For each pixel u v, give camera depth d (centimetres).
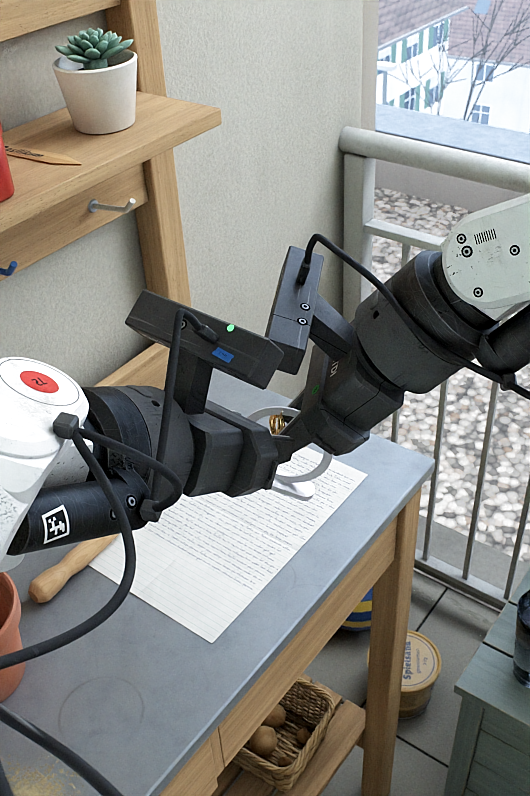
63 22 86.3
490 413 151.2
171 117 85.1
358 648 181.5
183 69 103.1
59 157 77.5
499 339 58.3
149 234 105.0
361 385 62.6
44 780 71.9
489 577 186.4
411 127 352.8
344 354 64.8
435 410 245.0
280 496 98.4
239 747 88.8
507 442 232.4
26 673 80.7
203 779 82.0
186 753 73.8
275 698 92.3
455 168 127.6
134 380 109.4
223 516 96.3
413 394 251.5
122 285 108.1
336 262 152.1
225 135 114.2
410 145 131.4
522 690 120.7
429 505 174.5
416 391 62.7
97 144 80.0
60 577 87.5
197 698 77.8
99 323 107.1
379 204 356.5
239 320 133.0
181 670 80.3
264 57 115.0
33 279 95.5
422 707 166.6
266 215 128.9
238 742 88.1
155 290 110.4
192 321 54.7
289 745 138.7
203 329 55.5
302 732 138.0
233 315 131.1
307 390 67.5
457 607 188.9
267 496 98.5
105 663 81.3
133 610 86.3
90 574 90.4
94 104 79.5
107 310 107.4
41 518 44.0
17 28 78.3
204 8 102.2
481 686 121.6
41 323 98.9
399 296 59.5
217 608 85.9
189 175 111.1
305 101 126.6
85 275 102.1
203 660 81.1
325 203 141.8
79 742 74.7
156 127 82.9
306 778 134.6
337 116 135.3
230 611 85.6
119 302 108.8
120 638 83.6
